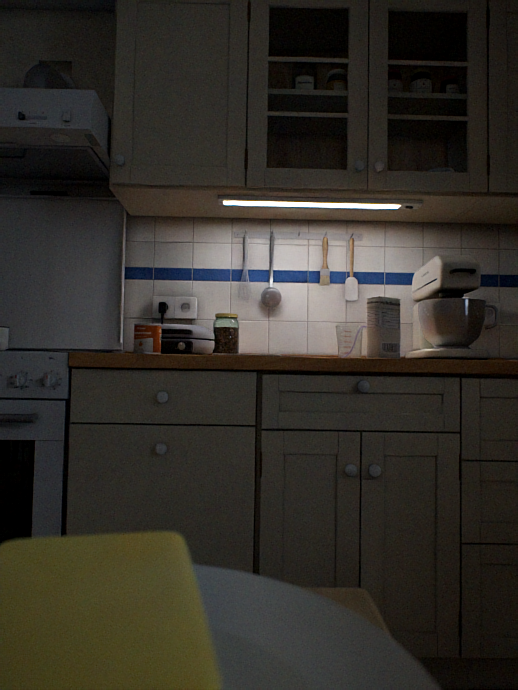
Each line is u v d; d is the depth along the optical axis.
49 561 0.146
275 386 1.359
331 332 1.963
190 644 0.104
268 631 0.182
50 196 1.921
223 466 1.348
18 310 1.924
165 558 0.151
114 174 1.649
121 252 1.940
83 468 1.341
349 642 0.168
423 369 1.348
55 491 1.326
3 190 1.965
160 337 1.389
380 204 1.728
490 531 1.352
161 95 1.670
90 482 1.340
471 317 1.490
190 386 1.355
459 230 1.989
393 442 1.358
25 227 1.938
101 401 1.350
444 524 1.351
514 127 1.686
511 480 1.360
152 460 1.345
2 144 1.596
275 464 1.350
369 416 1.360
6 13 2.004
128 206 1.855
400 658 0.156
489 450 1.362
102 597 0.124
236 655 0.175
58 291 1.930
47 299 1.928
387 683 0.147
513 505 1.363
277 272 1.969
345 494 1.350
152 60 1.675
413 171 1.668
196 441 1.349
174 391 1.354
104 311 1.929
